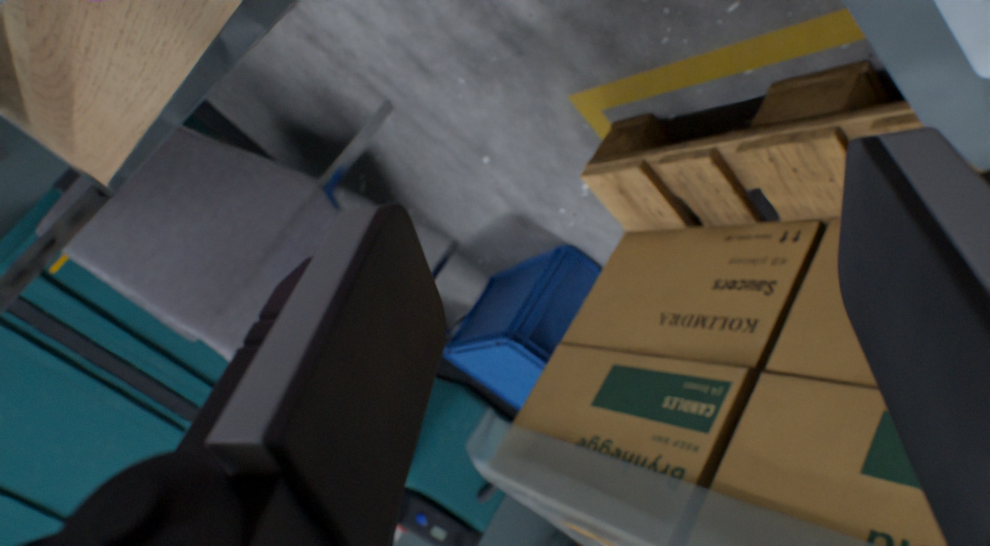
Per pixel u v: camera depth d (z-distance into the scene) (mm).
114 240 1577
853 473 678
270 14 244
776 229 986
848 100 831
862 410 716
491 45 1252
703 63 1011
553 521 4083
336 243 72
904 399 59
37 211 2134
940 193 54
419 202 2091
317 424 55
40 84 555
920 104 530
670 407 898
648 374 970
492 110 1435
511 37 1202
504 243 1999
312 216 1533
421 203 2089
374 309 69
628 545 905
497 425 2568
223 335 1437
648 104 1155
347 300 63
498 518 3848
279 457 51
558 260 1765
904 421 59
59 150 802
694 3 930
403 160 1894
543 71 1234
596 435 962
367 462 63
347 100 1768
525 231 1851
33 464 2102
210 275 1450
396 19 1345
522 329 1681
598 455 934
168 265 1493
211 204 1558
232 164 1619
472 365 2112
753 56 950
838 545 644
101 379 2205
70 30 390
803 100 892
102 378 2207
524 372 1835
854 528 644
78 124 609
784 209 967
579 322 1180
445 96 1490
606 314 1139
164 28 311
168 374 2322
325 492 55
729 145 950
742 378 845
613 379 1016
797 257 922
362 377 64
